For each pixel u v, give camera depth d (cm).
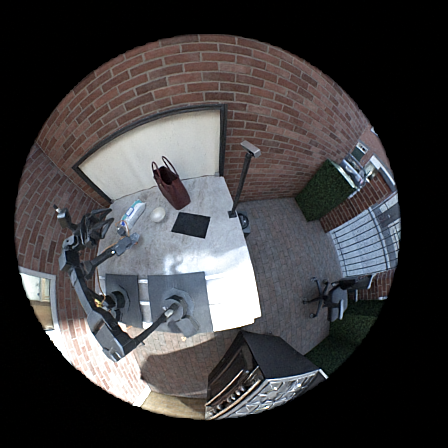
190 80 23.2
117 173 63.9
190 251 62.3
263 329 80.1
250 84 24.6
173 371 51.8
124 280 52.0
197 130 51.8
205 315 43.5
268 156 84.7
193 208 75.8
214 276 53.7
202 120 45.7
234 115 48.8
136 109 32.0
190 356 68.0
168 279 52.9
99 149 38.6
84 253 66.0
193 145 61.9
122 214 79.4
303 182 123.1
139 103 28.9
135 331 80.7
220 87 29.0
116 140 40.0
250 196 150.4
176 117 40.8
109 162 51.9
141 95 24.4
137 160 61.5
